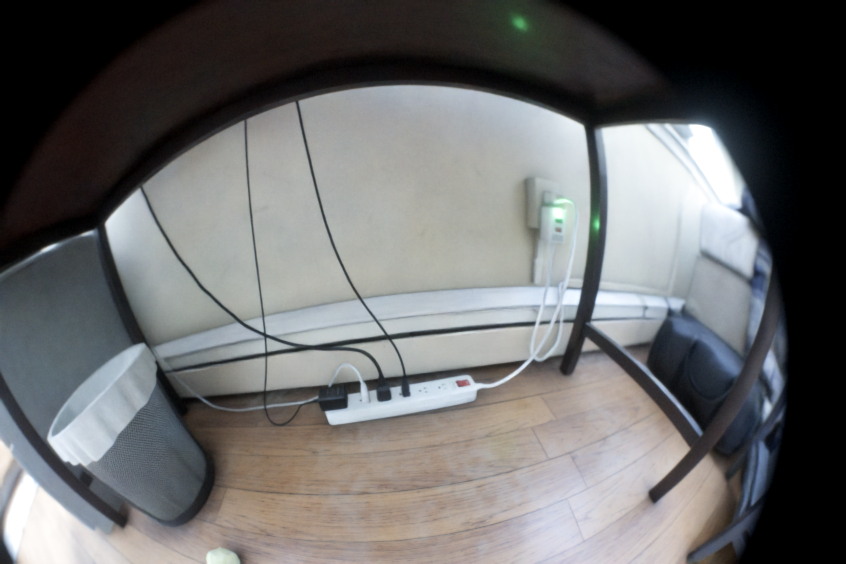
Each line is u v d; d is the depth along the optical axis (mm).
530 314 461
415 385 494
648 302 419
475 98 223
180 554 225
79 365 234
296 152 306
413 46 95
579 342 422
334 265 453
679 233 245
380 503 325
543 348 503
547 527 231
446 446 397
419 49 101
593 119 124
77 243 174
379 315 475
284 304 498
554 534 217
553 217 312
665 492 139
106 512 196
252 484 366
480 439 395
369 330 484
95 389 237
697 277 208
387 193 368
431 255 442
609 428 325
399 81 164
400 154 320
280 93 162
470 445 388
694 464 92
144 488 217
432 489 332
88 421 130
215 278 446
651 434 264
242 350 503
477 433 407
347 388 573
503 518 266
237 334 499
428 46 92
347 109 256
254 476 381
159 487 235
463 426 427
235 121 183
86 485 172
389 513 309
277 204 368
